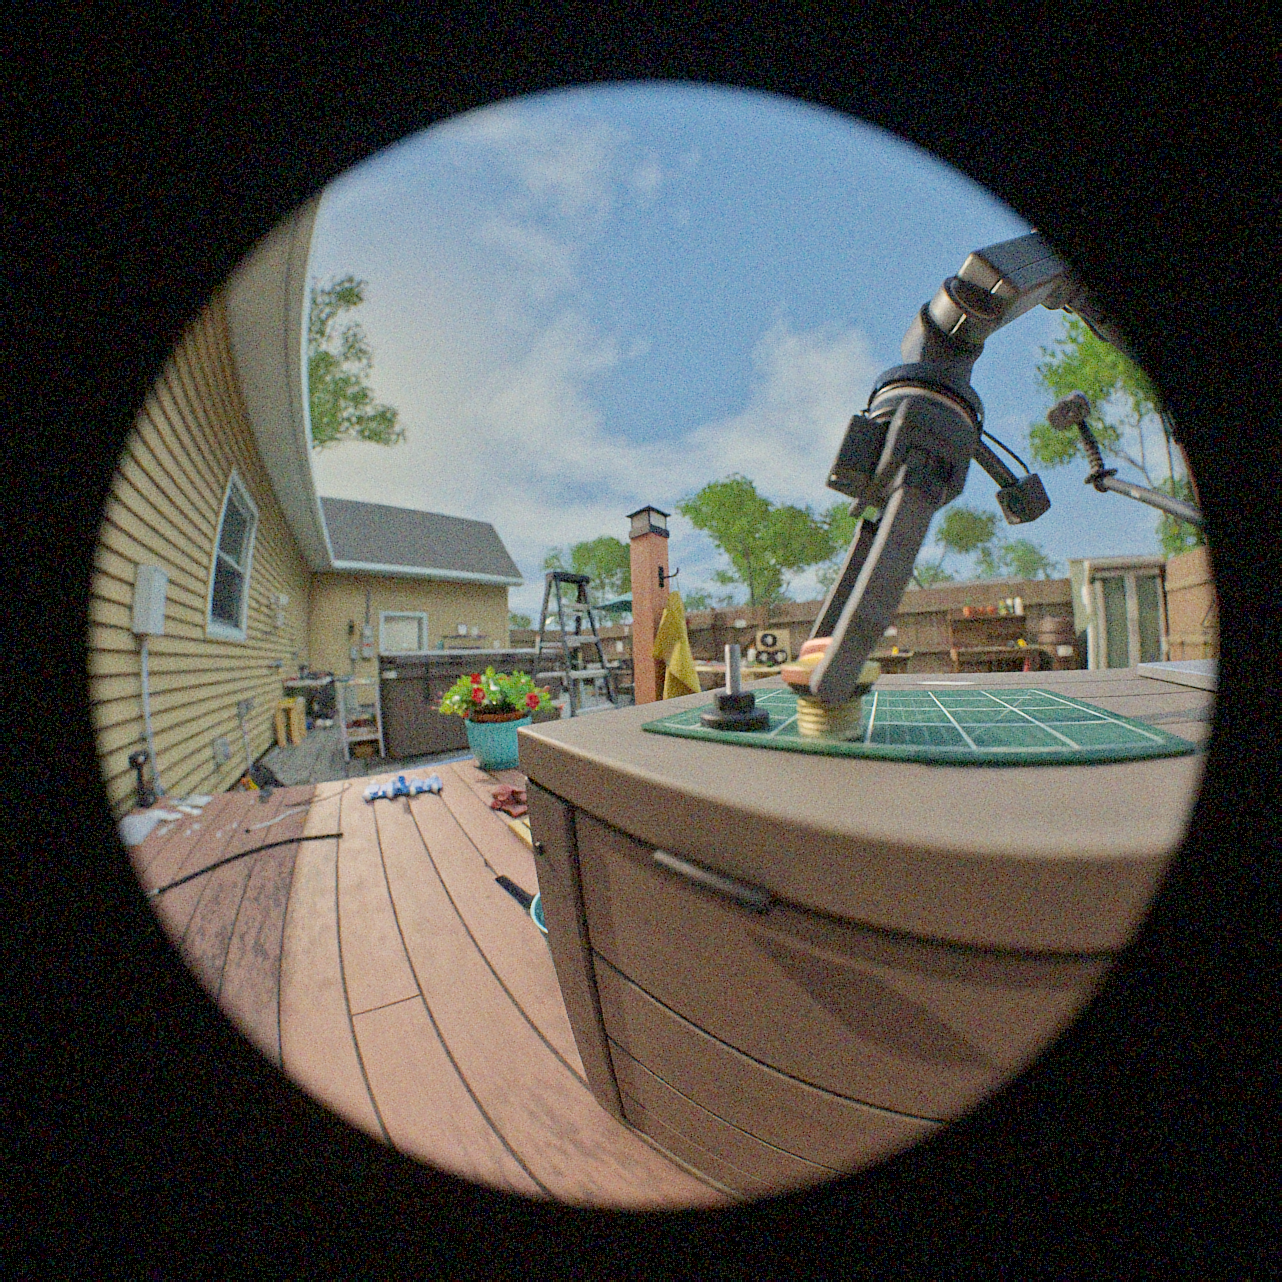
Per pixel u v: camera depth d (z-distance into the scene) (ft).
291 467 6.528
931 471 0.385
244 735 5.579
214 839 1.559
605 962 0.547
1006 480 0.399
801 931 0.284
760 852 0.313
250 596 6.596
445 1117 0.441
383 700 10.243
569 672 8.210
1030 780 0.233
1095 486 0.870
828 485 0.544
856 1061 0.198
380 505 24.996
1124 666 5.483
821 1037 0.238
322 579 16.981
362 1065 0.526
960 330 0.313
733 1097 0.302
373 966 1.185
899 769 0.355
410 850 2.604
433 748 9.813
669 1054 0.414
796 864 0.285
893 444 0.366
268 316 2.071
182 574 2.793
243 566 5.896
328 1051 0.497
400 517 25.181
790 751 0.476
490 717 5.190
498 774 5.004
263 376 3.199
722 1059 0.331
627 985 0.495
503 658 11.815
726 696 0.635
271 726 8.280
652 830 0.424
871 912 0.227
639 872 0.462
